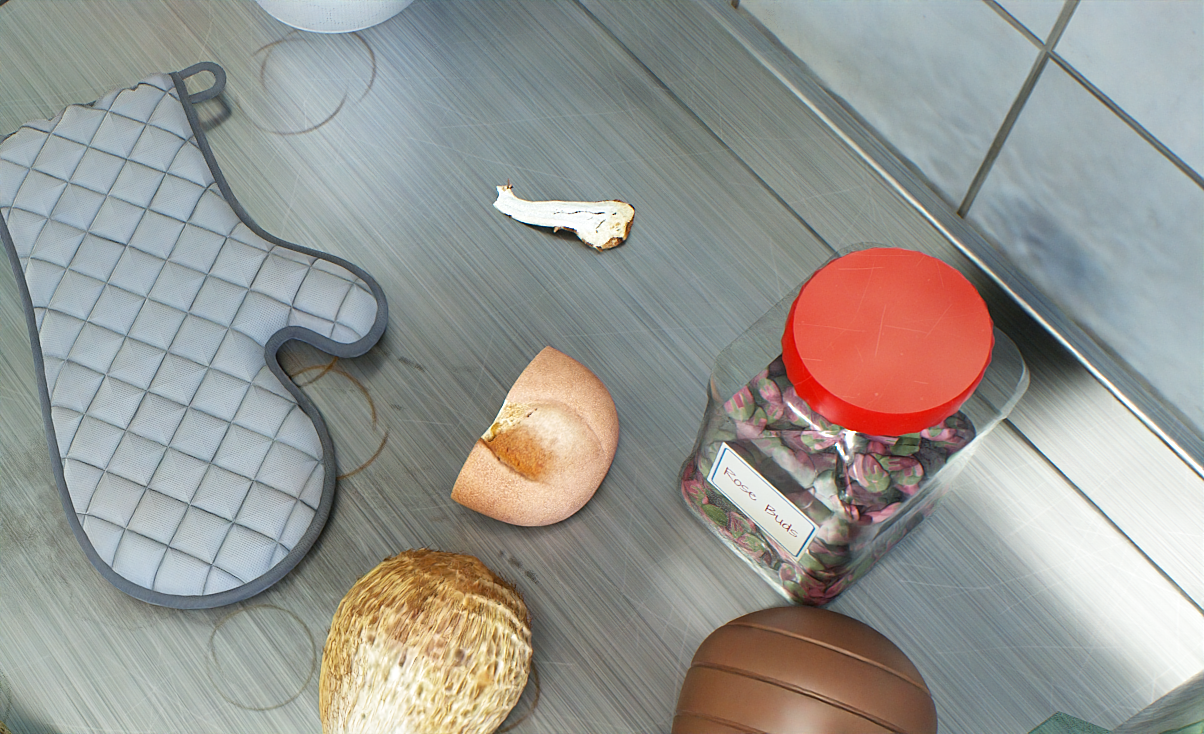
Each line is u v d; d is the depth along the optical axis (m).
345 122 0.917
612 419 0.801
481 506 0.805
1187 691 0.743
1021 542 0.778
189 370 0.851
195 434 0.838
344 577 0.828
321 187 0.906
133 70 0.953
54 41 0.969
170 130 0.903
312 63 0.934
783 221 0.853
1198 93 0.600
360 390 0.861
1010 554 0.777
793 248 0.847
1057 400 0.753
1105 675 0.751
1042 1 0.639
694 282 0.850
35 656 0.841
